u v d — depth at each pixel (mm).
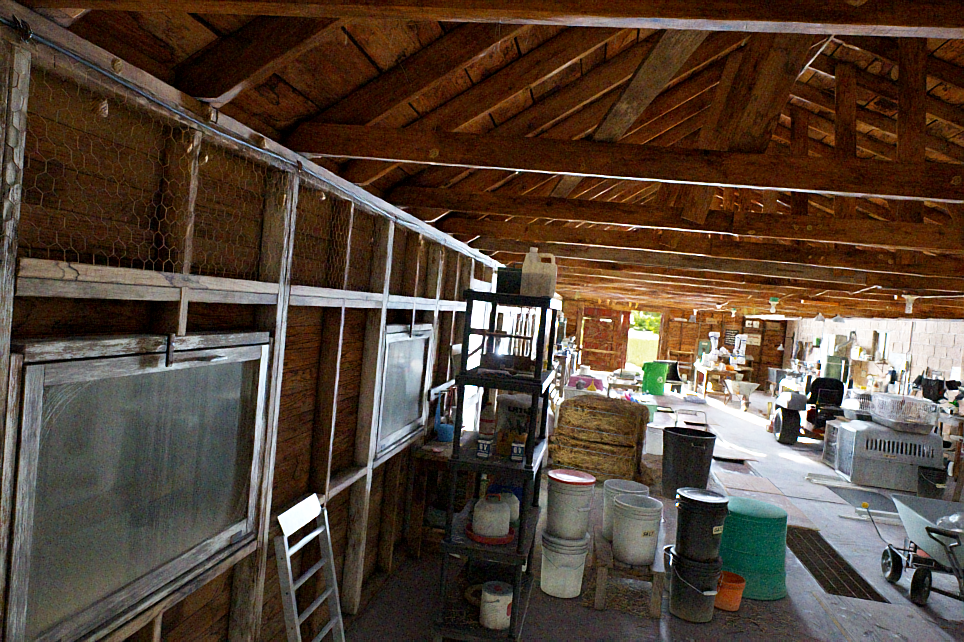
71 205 1590
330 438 3115
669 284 9305
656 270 7015
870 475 8479
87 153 1621
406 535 4933
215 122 1975
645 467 7648
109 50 1627
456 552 3419
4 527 1389
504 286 4041
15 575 1426
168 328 1899
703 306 17384
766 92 2231
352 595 3723
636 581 4683
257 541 2499
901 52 4262
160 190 1898
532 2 1097
